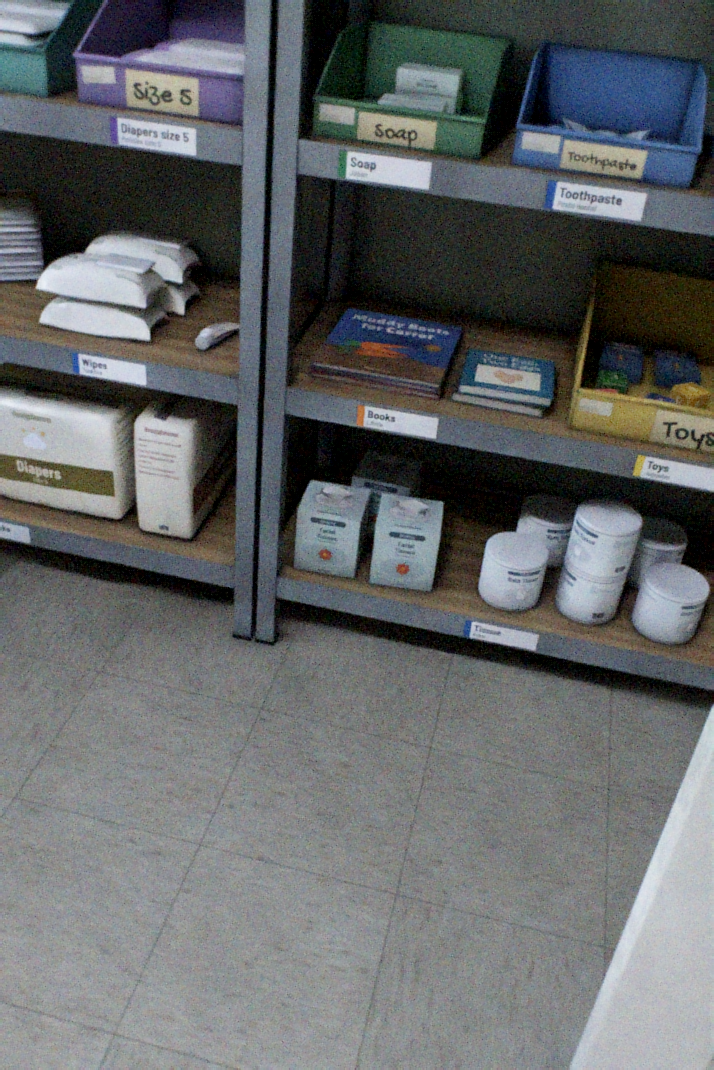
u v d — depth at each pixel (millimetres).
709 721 775
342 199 1816
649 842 1576
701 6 1579
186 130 1403
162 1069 1222
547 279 1869
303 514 1763
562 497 1928
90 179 1969
